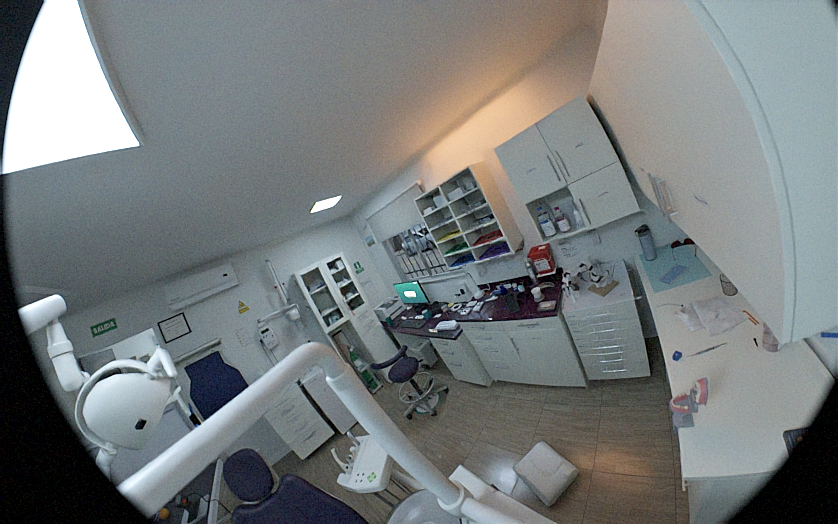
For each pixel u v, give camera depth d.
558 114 1.072
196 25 0.253
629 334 0.888
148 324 0.929
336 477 0.928
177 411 0.595
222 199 0.918
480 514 0.225
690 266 0.728
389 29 0.611
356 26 0.537
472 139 1.760
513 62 1.213
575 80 1.181
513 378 1.465
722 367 0.279
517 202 1.651
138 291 0.965
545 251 1.428
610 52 0.405
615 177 0.959
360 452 0.574
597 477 0.486
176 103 0.357
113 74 0.163
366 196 2.812
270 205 1.390
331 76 0.682
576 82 1.181
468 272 2.124
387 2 0.504
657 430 0.522
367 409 0.313
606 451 0.595
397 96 1.039
